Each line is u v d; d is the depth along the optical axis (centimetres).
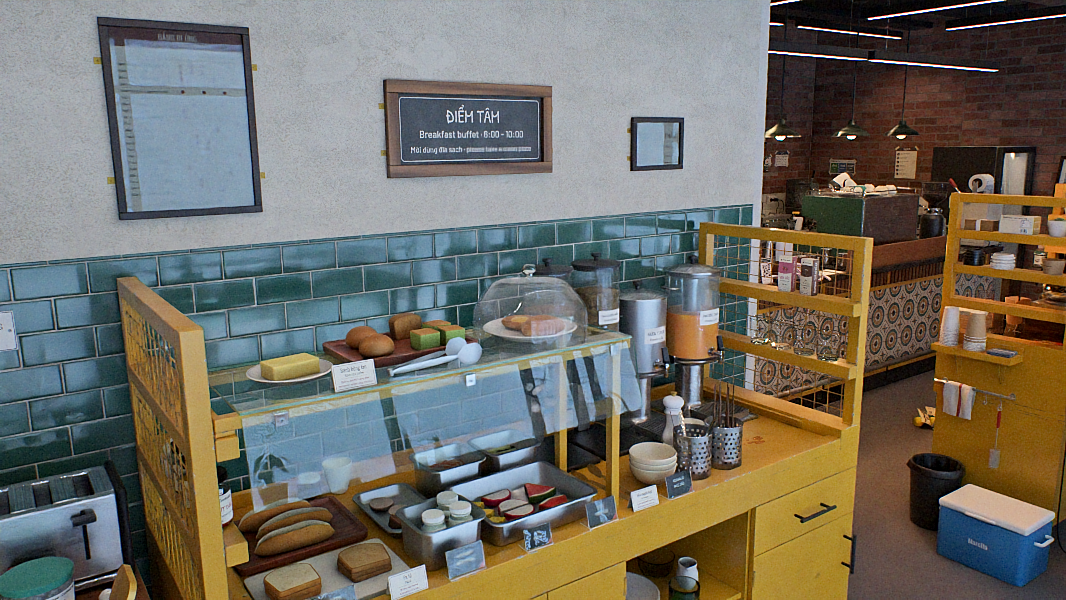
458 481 210.2
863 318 245.4
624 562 200.0
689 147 289.8
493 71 237.7
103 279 185.9
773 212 835.7
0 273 174.1
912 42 750.5
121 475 194.9
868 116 796.0
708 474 223.4
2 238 173.3
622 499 210.6
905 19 706.8
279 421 140.9
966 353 353.6
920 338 602.9
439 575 172.4
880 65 779.4
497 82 239.1
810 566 249.6
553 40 248.4
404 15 218.8
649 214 283.7
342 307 221.4
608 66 262.5
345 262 219.9
